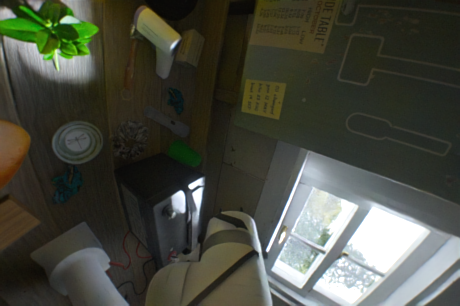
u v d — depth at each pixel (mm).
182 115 566
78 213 371
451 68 230
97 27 257
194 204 390
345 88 337
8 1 175
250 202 687
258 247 185
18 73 214
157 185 389
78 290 278
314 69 361
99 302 269
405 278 476
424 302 391
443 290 355
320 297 687
